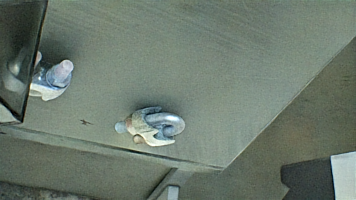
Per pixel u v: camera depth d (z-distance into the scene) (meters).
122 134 0.530
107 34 0.417
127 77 0.458
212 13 0.392
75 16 0.403
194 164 0.569
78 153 2.323
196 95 0.472
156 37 0.416
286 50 0.418
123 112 0.500
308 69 0.434
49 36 0.423
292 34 0.403
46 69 0.446
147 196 2.608
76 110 0.503
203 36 0.411
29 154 2.360
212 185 2.473
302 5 0.379
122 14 0.398
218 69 0.441
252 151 2.214
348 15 0.384
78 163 2.394
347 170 0.130
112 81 0.464
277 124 2.047
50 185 2.586
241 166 2.317
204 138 0.526
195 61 0.435
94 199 2.658
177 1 0.384
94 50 0.433
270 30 0.401
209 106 0.483
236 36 0.409
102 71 0.454
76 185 2.567
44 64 0.446
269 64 0.432
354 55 1.711
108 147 0.553
